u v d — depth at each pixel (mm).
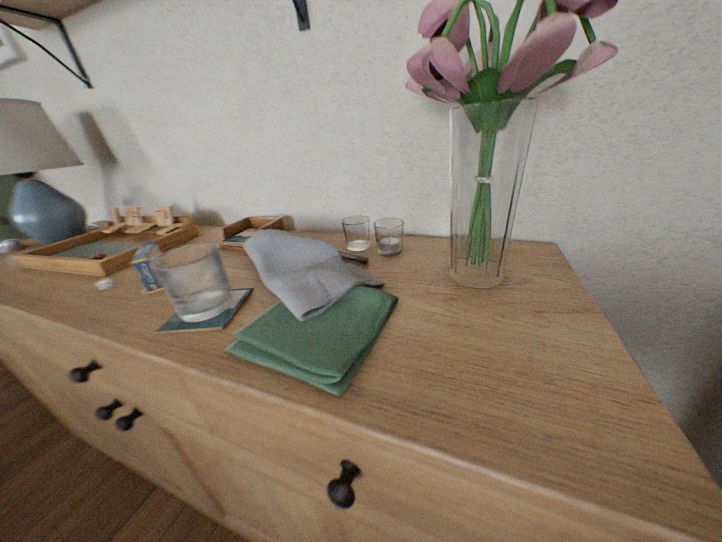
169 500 838
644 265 468
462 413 216
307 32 497
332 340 289
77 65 734
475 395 229
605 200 447
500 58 281
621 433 192
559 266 408
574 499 162
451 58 224
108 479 908
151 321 373
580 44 378
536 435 196
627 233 456
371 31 461
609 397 217
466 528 250
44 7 628
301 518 449
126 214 736
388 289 393
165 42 612
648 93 375
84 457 982
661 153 398
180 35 591
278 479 381
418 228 590
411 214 581
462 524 249
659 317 496
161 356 307
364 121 531
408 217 587
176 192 826
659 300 483
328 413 226
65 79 782
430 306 347
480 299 351
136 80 690
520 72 223
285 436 306
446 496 238
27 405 1218
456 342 286
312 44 503
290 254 466
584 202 459
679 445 182
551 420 204
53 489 895
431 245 523
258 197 716
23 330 540
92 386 540
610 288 504
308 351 276
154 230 751
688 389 534
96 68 721
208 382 279
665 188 413
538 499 171
